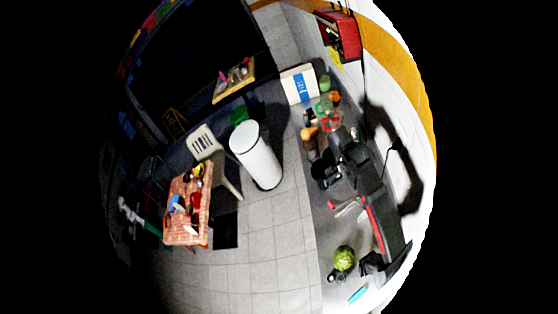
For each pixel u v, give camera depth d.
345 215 0.668
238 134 1.652
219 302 1.516
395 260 0.165
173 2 1.369
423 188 0.249
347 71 0.769
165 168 3.662
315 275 1.326
